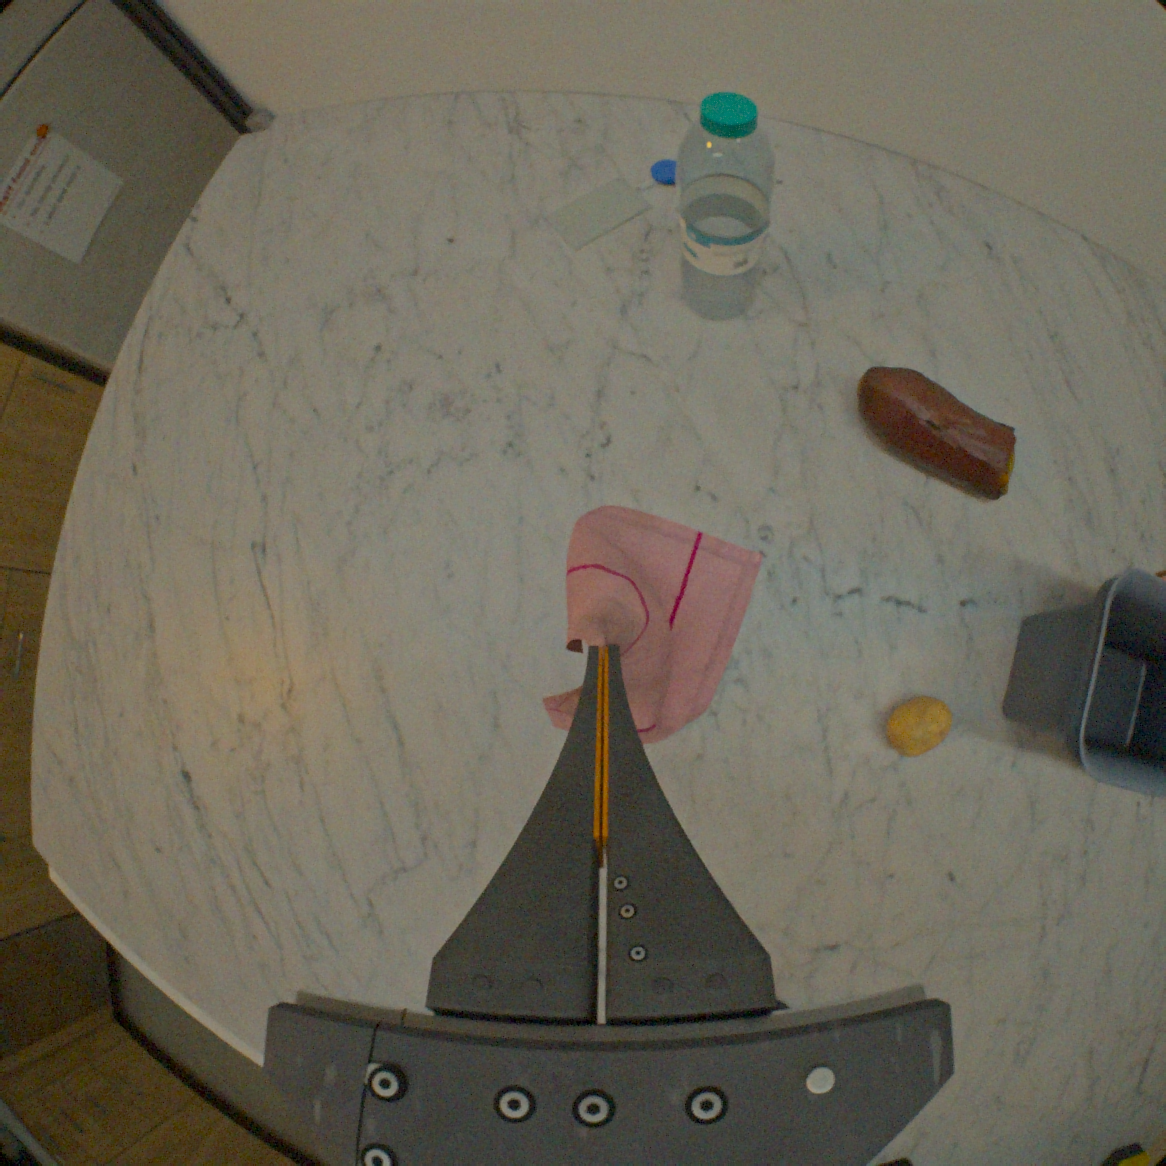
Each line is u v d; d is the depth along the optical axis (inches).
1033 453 15.06
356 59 18.05
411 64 18.39
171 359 21.40
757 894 15.45
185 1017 54.92
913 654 15.35
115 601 20.71
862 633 15.68
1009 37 8.67
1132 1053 11.01
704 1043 3.35
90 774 20.44
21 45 12.24
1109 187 11.76
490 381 18.28
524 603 17.42
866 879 14.91
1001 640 14.85
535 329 18.20
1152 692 12.77
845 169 16.90
